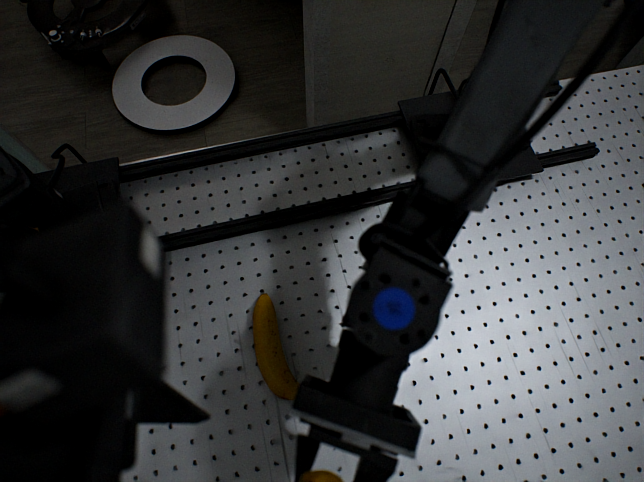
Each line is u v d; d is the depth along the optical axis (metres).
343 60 1.186
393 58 1.224
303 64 1.751
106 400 0.132
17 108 1.652
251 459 0.519
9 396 0.119
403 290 0.264
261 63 1.751
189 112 1.610
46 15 1.656
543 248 0.632
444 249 0.330
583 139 0.709
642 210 0.659
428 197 0.323
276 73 1.731
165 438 0.527
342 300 0.598
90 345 0.114
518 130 0.292
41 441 0.175
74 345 0.113
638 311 0.596
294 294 0.601
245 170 0.678
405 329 0.259
